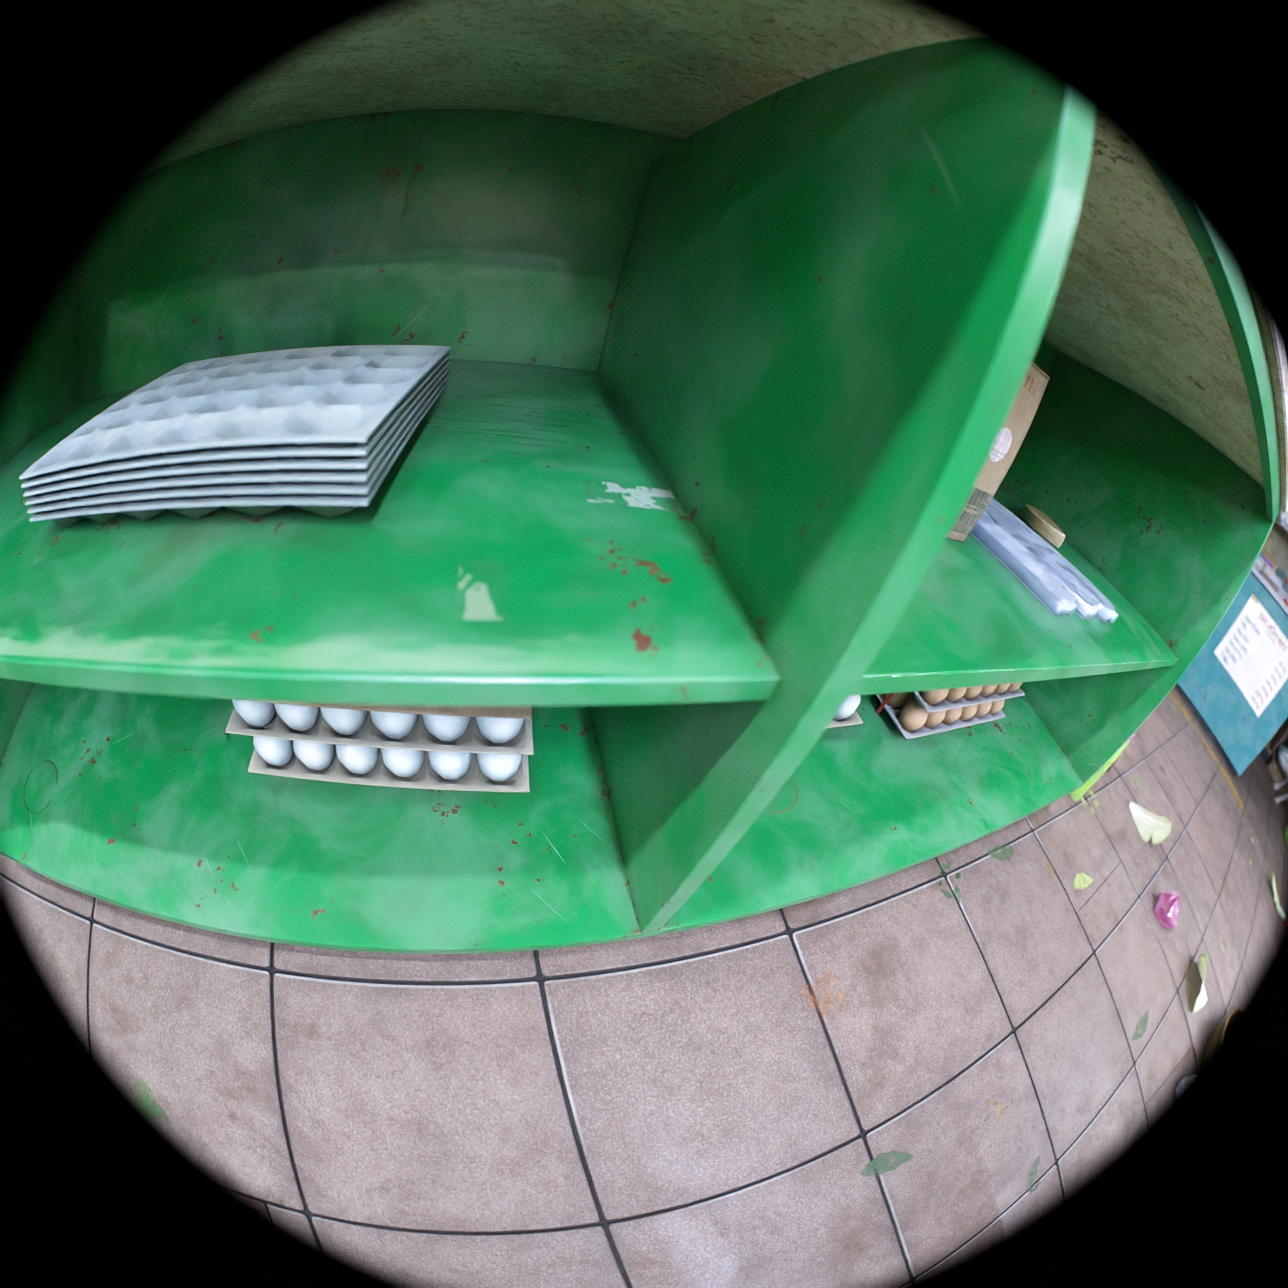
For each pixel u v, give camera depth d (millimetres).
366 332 507
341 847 396
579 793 521
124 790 319
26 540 142
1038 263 87
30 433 229
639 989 453
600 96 293
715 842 290
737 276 261
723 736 285
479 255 483
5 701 235
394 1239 148
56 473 137
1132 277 209
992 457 407
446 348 373
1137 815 817
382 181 365
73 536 166
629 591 254
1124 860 706
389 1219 168
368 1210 168
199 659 150
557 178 430
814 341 198
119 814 298
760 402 246
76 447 156
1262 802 1111
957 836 578
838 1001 470
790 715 224
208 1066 214
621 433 441
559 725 583
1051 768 736
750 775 255
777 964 502
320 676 166
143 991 228
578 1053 383
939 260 121
